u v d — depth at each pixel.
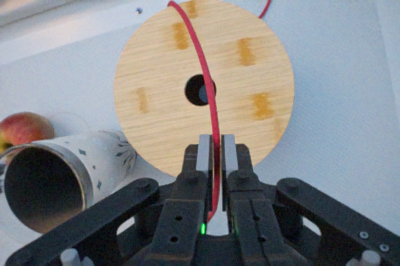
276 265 0.077
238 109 0.248
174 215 0.100
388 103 0.342
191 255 0.085
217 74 0.245
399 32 0.333
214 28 0.241
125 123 0.254
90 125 0.365
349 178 0.355
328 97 0.345
